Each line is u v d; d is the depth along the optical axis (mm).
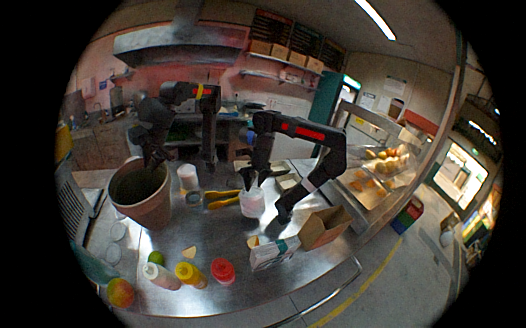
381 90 1928
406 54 1171
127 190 307
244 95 2154
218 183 664
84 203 162
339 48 2178
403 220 1652
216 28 923
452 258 886
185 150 2029
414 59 1137
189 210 484
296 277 366
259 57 1808
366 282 979
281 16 1481
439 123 1067
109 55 567
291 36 1774
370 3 598
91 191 257
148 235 320
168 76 1409
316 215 461
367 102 2250
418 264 1058
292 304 793
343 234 555
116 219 281
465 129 2069
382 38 1174
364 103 2315
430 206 2556
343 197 638
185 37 839
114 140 990
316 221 424
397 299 690
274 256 351
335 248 487
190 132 1919
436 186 3570
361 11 764
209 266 331
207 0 916
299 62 1936
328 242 495
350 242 519
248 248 429
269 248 336
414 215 1502
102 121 849
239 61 1777
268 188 726
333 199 698
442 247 1228
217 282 295
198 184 619
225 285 291
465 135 2111
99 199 276
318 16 1310
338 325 587
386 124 424
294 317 265
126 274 160
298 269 393
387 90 1820
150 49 982
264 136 434
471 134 1802
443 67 714
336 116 650
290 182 809
